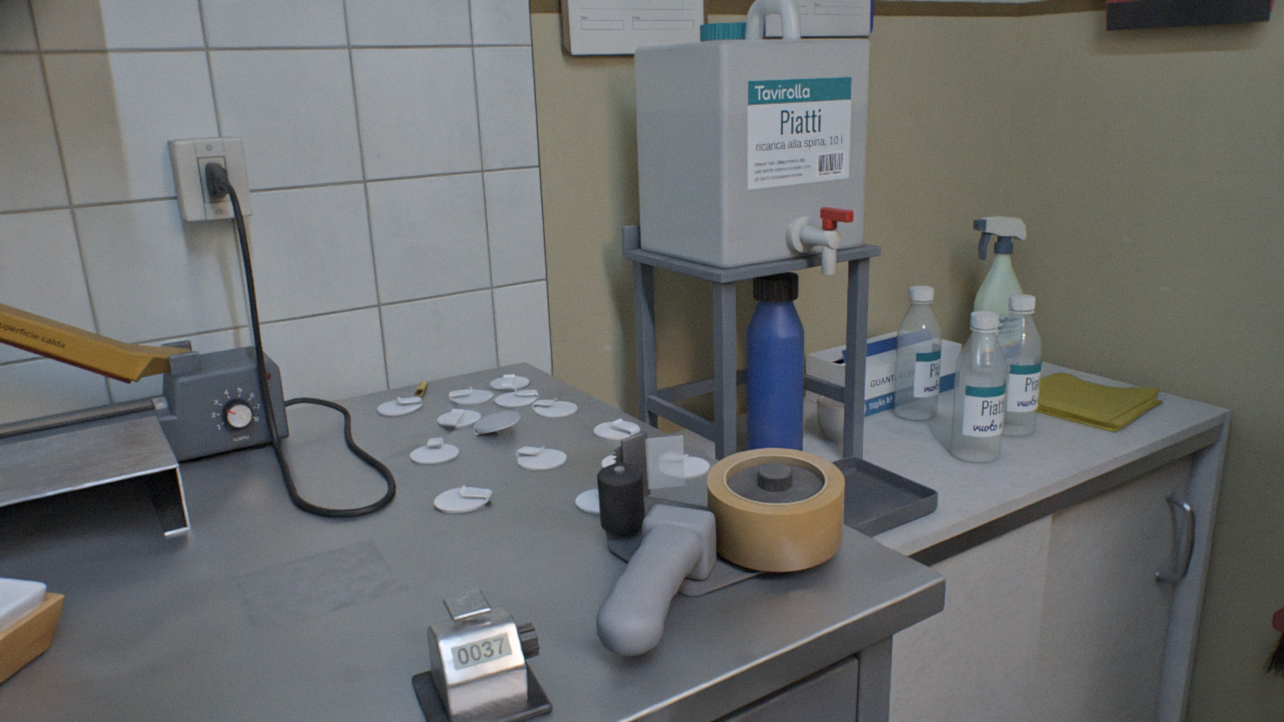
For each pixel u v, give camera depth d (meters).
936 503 1.141
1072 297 1.684
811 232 1.115
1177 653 1.578
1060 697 1.431
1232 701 1.573
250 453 0.972
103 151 0.960
